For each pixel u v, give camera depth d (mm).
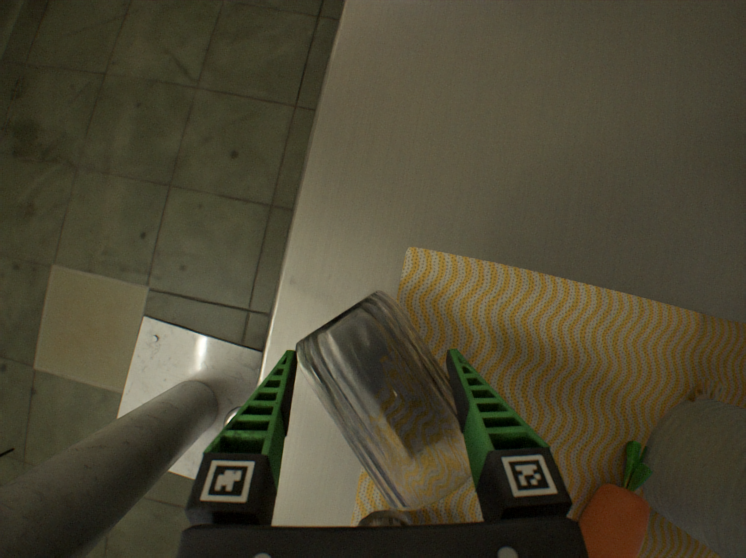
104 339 1060
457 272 253
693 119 270
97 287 1064
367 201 252
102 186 1077
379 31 257
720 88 273
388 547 104
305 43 1130
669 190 266
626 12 270
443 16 261
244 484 126
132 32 1100
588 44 267
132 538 1040
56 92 1079
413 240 253
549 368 254
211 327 1081
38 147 1069
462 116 258
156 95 1097
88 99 1085
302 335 246
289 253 248
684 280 264
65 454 537
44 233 1061
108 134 1084
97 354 1057
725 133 271
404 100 256
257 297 1092
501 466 133
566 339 255
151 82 1098
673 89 270
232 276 1090
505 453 138
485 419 156
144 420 732
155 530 1046
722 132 271
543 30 265
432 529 109
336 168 252
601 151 263
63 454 537
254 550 103
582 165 262
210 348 1065
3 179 1059
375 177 253
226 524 111
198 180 1095
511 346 253
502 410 163
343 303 249
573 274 258
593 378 255
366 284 250
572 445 253
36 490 433
